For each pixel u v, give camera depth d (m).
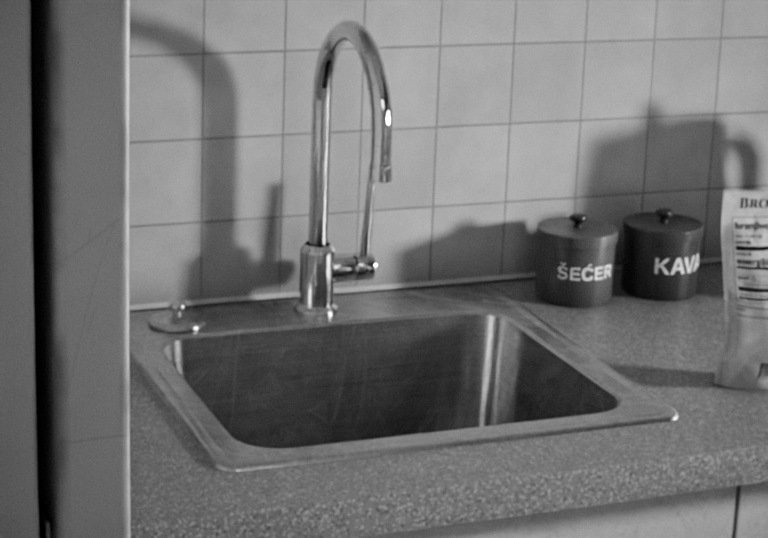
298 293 2.292
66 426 0.375
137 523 1.641
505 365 2.244
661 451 1.849
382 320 2.219
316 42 2.214
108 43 0.357
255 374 2.172
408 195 2.313
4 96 0.351
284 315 2.215
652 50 2.385
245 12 2.172
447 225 2.344
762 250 2.000
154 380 1.981
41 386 0.385
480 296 2.316
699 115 2.437
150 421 1.878
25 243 0.360
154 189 2.189
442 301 2.291
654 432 1.898
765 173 2.500
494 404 2.265
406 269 2.340
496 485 1.766
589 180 2.402
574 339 2.176
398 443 1.840
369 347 2.219
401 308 2.258
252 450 1.809
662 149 2.430
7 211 0.357
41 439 0.390
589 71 2.360
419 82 2.278
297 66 2.214
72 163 0.360
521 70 2.324
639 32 2.371
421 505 1.741
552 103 2.353
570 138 2.376
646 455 1.838
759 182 2.501
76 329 0.370
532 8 2.307
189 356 2.137
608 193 2.418
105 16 0.355
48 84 0.358
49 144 0.361
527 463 1.808
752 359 2.015
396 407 2.249
